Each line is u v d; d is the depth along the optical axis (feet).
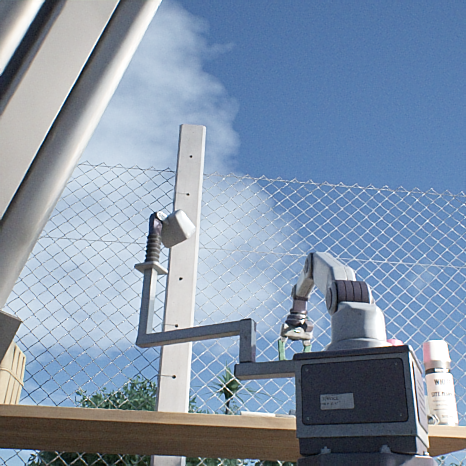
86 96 0.862
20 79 0.764
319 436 3.139
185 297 7.594
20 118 0.773
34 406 4.281
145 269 4.376
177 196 8.247
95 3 0.841
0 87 0.762
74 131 0.851
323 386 3.234
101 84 0.877
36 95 0.787
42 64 0.786
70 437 5.116
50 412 4.275
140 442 5.278
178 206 8.178
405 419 3.005
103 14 0.858
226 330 3.811
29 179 0.818
